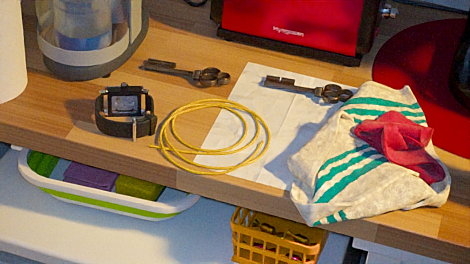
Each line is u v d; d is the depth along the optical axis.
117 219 1.366
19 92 1.340
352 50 1.408
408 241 1.194
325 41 1.412
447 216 1.207
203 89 1.378
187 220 1.374
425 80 1.426
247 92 1.379
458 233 1.185
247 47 1.467
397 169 1.213
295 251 1.335
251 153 1.276
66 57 1.339
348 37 1.397
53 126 1.294
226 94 1.373
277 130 1.317
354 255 1.650
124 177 1.364
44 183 1.314
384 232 1.197
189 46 1.459
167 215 1.326
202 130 1.307
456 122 1.352
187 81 1.391
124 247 1.326
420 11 1.579
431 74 1.438
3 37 1.264
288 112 1.349
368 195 1.180
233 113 1.339
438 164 1.232
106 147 1.267
